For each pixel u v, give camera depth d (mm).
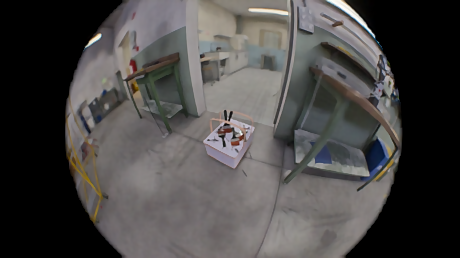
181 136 1263
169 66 949
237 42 3551
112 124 1493
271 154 1073
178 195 727
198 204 691
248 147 1150
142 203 574
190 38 850
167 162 969
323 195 643
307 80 708
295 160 728
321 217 479
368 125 498
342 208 436
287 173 894
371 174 382
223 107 1770
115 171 716
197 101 1422
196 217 603
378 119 132
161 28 723
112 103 2257
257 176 895
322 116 828
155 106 1504
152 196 662
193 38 888
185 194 744
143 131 1321
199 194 759
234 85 2615
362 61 239
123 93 2580
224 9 2270
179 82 1192
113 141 1095
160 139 1211
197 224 558
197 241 441
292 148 1121
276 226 536
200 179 866
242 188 814
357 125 617
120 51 1282
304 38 485
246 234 511
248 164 993
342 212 400
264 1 1434
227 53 2824
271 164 983
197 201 710
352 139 736
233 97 2062
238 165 986
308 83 719
